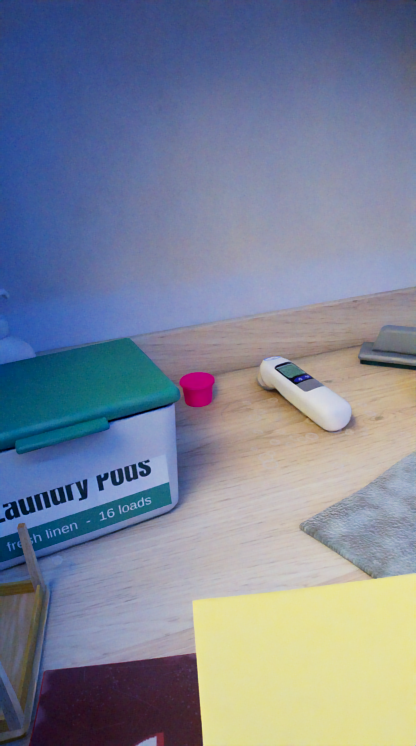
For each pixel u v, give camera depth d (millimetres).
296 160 567
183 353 599
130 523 378
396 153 605
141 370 376
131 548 361
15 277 518
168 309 589
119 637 293
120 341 438
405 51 555
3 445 304
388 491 392
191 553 353
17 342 460
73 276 537
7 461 311
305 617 73
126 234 538
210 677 66
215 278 593
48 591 323
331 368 622
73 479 339
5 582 338
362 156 592
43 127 470
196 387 536
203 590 323
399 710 61
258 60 508
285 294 633
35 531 340
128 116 491
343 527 359
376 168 604
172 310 591
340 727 60
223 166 543
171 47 477
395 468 419
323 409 476
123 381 360
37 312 540
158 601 317
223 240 577
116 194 518
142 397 336
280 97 532
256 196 569
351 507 378
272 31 501
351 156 587
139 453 354
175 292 583
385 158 602
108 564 349
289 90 532
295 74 527
